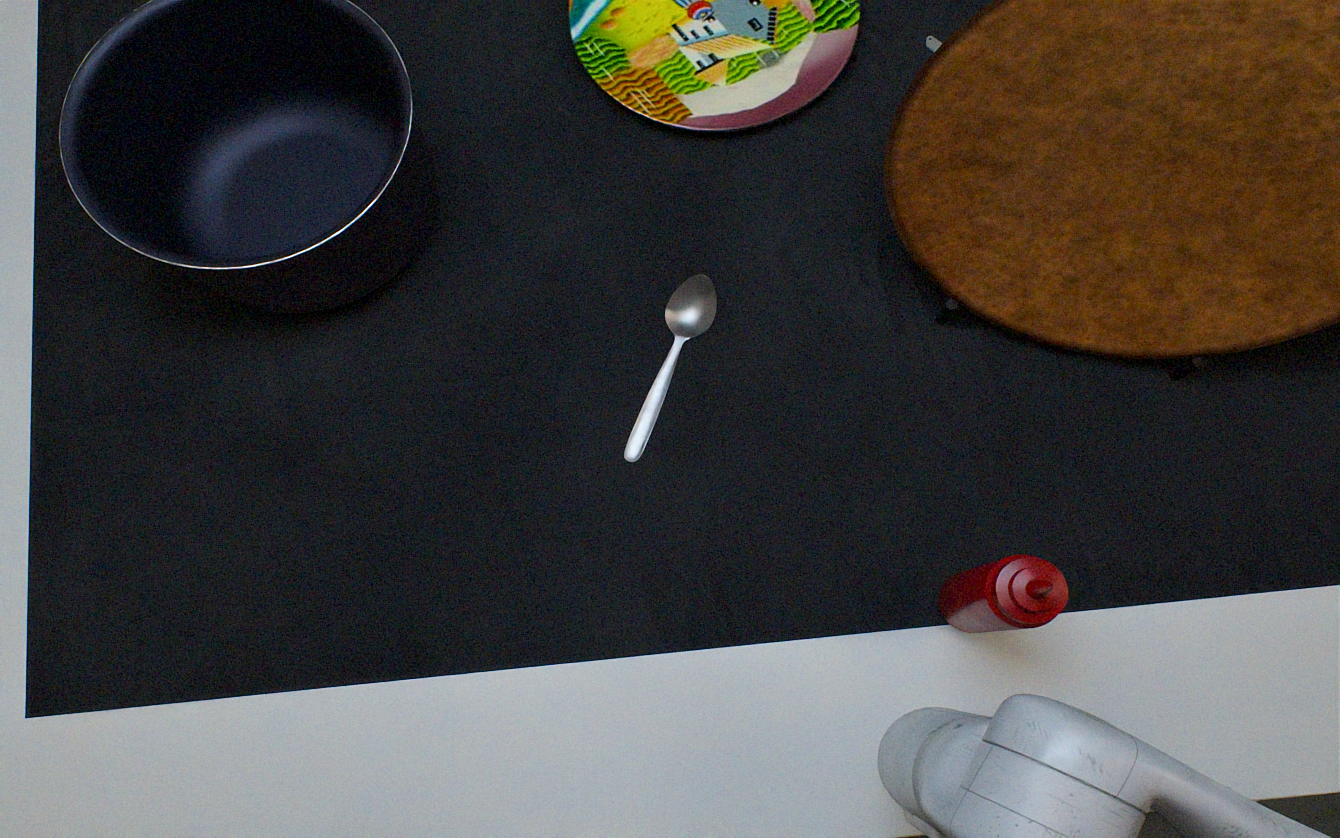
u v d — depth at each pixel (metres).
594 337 0.991
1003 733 0.618
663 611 0.933
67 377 0.990
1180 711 0.908
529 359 0.987
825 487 0.956
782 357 0.984
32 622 0.939
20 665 0.932
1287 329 0.888
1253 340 0.905
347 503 0.959
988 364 0.979
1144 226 0.876
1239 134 0.795
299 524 0.955
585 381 0.981
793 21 1.051
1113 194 0.862
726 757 0.905
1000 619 0.778
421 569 0.945
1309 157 0.790
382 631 0.933
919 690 0.915
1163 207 0.860
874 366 0.980
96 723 0.920
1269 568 0.933
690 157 1.031
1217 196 0.840
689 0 1.058
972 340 0.985
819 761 0.903
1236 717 0.906
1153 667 0.917
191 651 0.931
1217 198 0.841
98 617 0.939
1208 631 0.923
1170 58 0.756
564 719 0.914
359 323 0.998
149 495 0.963
